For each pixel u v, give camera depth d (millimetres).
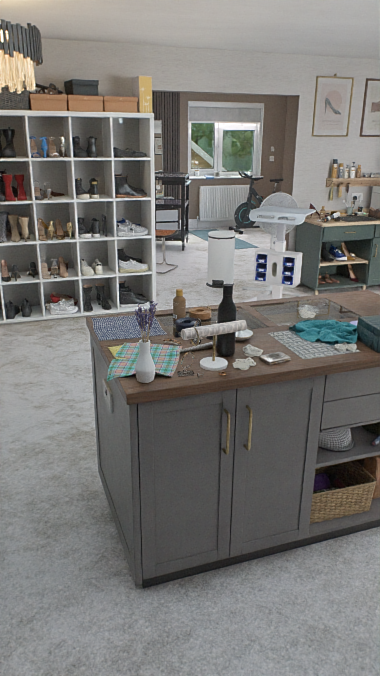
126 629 1974
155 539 2009
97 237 5050
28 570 2232
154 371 1819
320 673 1823
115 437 2127
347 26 3984
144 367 1792
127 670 1825
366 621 2018
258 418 1976
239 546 2158
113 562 2278
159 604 2080
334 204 6186
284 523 2205
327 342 2169
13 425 3312
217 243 6081
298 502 2191
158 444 1870
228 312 1964
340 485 2526
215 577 2208
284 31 4217
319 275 6180
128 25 4047
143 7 3436
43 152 4725
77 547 2357
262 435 2010
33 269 4994
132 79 4866
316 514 2340
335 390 2047
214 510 2057
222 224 10023
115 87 5003
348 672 1827
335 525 2346
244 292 6065
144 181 5196
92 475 2845
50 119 4913
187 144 9327
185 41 4760
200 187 9575
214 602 2091
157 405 1810
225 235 6044
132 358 2003
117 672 1818
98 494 2699
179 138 9228
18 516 2540
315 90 5649
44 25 4087
